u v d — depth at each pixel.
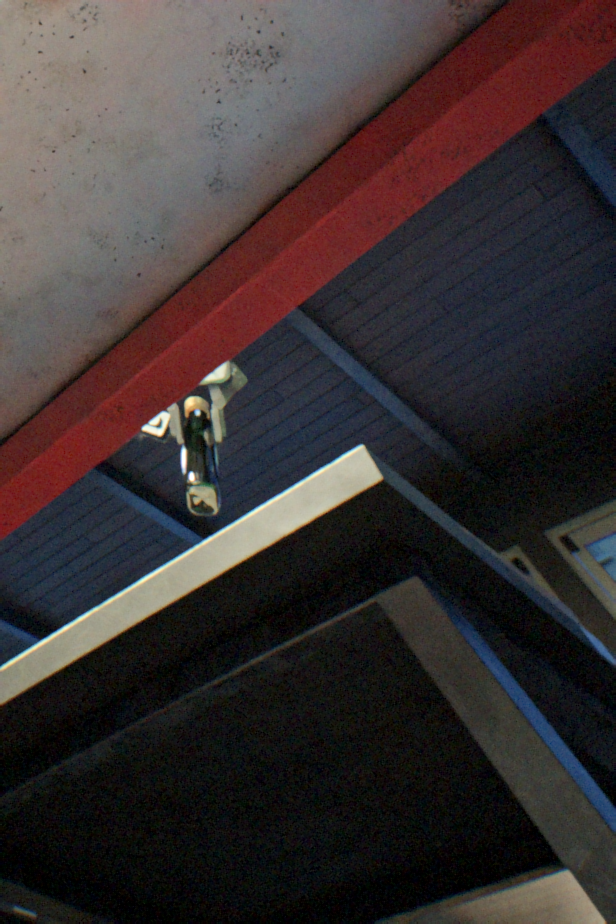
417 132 0.278
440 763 0.661
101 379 0.357
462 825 0.724
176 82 0.297
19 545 3.681
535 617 0.547
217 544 0.532
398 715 0.618
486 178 2.636
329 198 0.297
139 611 0.548
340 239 0.298
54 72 0.294
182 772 0.666
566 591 2.941
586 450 3.189
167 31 0.286
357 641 0.562
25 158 0.314
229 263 0.328
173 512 3.494
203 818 0.713
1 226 0.331
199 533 3.537
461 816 0.714
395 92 0.302
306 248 0.299
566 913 0.864
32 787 0.620
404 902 0.772
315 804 0.700
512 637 0.532
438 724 0.626
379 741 0.641
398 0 0.282
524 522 3.192
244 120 0.307
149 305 0.357
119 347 0.362
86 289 0.351
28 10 0.281
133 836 0.730
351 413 3.246
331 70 0.296
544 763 0.425
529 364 3.115
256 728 0.628
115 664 0.573
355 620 0.503
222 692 0.549
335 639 0.515
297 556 0.506
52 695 0.594
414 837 0.737
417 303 2.929
